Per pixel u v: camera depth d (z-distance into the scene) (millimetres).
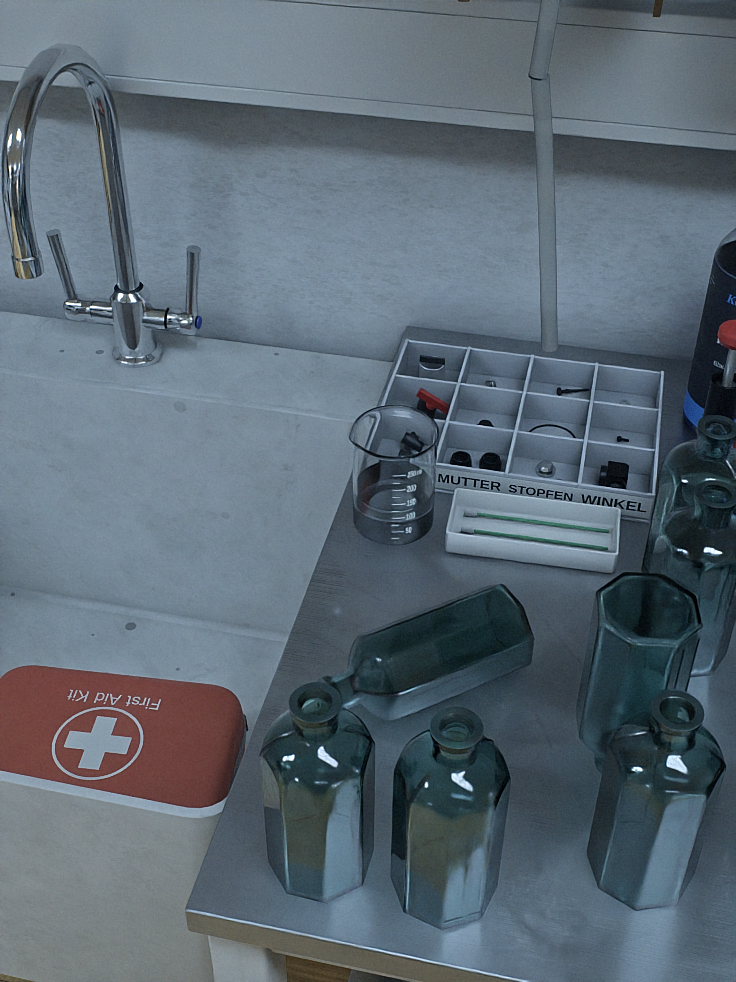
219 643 1411
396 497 986
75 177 1279
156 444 1297
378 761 850
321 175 1215
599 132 1062
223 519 1337
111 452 1318
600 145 1133
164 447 1297
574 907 763
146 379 1279
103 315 1277
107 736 1169
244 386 1270
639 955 739
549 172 1160
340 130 1181
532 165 1160
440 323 1291
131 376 1283
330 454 1254
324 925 753
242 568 1372
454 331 1293
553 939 747
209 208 1267
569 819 814
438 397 1165
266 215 1257
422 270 1256
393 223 1230
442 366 1177
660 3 807
